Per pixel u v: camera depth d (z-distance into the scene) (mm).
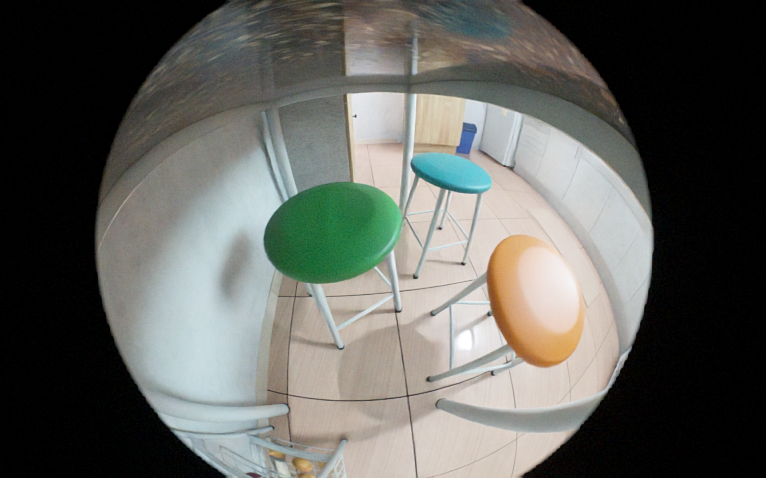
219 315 329
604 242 509
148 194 116
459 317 624
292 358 516
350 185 432
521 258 253
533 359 138
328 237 300
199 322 244
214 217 359
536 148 1241
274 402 372
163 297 150
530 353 145
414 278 763
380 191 420
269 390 405
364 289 738
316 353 540
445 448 240
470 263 812
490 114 1718
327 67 164
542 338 149
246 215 528
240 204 490
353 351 553
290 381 449
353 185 433
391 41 77
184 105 57
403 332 602
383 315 654
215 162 336
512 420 91
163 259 168
